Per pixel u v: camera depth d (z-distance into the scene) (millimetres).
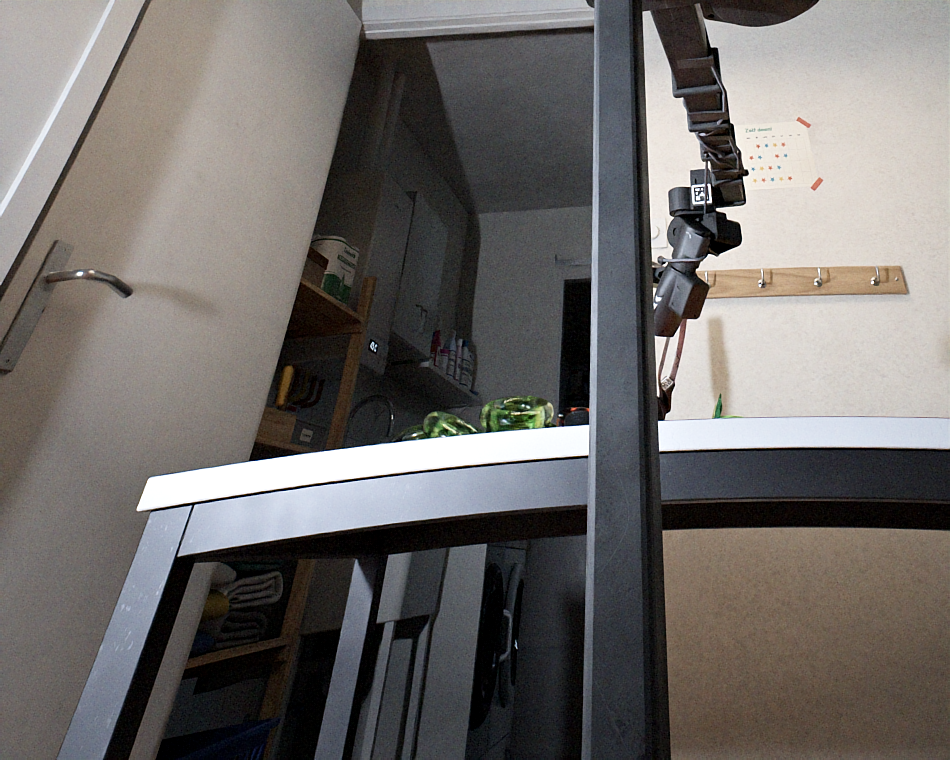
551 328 5211
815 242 2171
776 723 1679
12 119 1278
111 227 1539
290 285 2154
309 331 2937
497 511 944
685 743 1671
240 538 954
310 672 3101
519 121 4479
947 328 2040
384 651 2918
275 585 2527
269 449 2401
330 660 3110
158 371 1665
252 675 2568
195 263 1768
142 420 1628
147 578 945
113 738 885
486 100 4248
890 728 1672
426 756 3216
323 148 2355
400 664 3347
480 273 5442
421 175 4681
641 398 480
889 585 1776
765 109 2413
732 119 2399
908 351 2013
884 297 2085
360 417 3771
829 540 1817
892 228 2185
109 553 1569
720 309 2083
